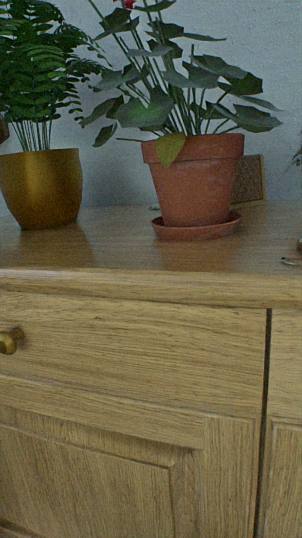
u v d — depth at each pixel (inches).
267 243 14.56
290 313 11.58
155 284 12.14
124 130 30.19
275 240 14.93
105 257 14.57
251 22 24.05
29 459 20.24
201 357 13.41
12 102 20.84
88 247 16.58
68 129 31.97
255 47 24.55
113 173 31.94
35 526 23.18
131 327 14.09
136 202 32.13
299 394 12.48
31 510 22.50
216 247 14.61
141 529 18.85
